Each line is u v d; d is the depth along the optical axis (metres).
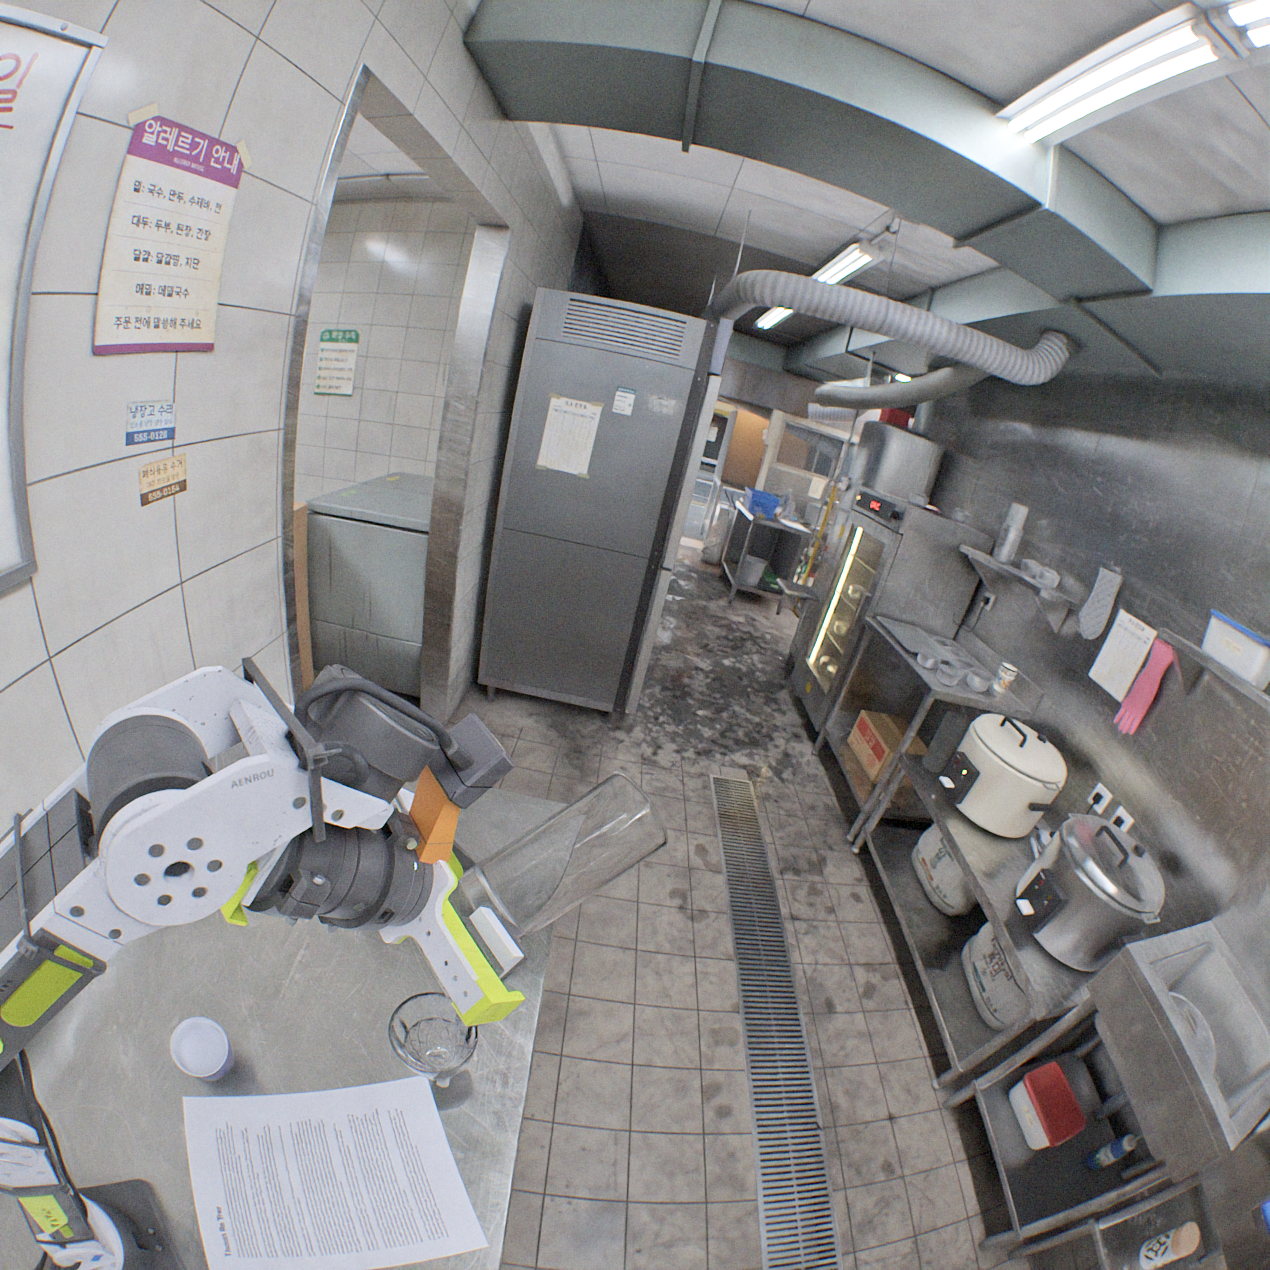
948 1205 0.718
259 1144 0.282
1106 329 1.083
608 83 0.809
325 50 0.360
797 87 0.685
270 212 0.483
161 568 0.532
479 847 0.763
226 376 0.554
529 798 0.891
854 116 0.728
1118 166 0.559
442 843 0.252
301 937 0.530
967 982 1.342
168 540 0.535
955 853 1.434
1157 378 1.214
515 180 1.291
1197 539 1.088
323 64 0.379
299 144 0.452
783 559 5.125
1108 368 1.483
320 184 0.548
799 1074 1.160
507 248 1.470
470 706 2.506
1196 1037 0.563
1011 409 2.203
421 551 2.077
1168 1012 0.521
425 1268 0.229
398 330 2.543
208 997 0.402
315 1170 0.284
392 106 0.613
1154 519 1.291
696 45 0.644
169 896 0.120
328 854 0.188
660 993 1.373
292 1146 0.297
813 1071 1.170
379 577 2.131
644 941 1.542
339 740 0.184
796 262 2.359
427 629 2.090
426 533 2.075
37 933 0.077
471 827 0.796
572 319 1.789
